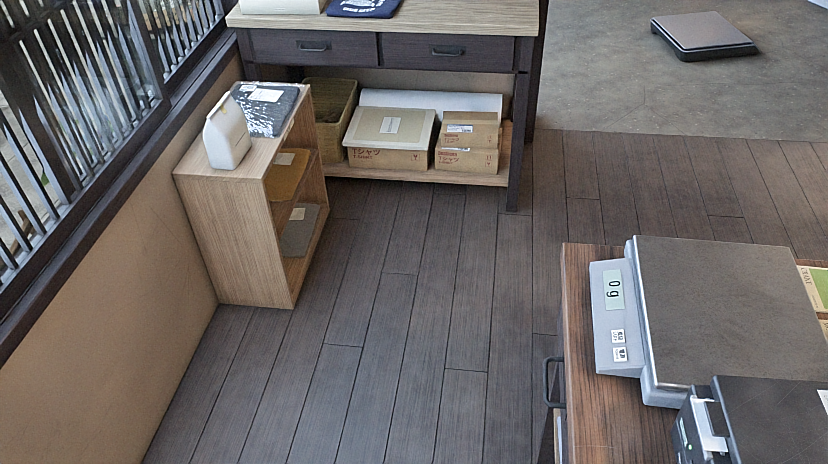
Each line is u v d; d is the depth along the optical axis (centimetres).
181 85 196.6
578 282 105.2
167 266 185.0
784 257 100.2
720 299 94.2
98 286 153.0
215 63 206.8
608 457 82.2
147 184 171.4
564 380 102.8
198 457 178.6
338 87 273.1
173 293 189.6
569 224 246.4
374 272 230.5
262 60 220.0
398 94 265.1
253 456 178.3
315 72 279.9
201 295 208.2
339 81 271.2
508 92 273.3
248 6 209.0
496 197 260.2
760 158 274.1
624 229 243.3
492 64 209.0
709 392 75.5
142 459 178.6
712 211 249.4
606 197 258.0
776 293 94.7
